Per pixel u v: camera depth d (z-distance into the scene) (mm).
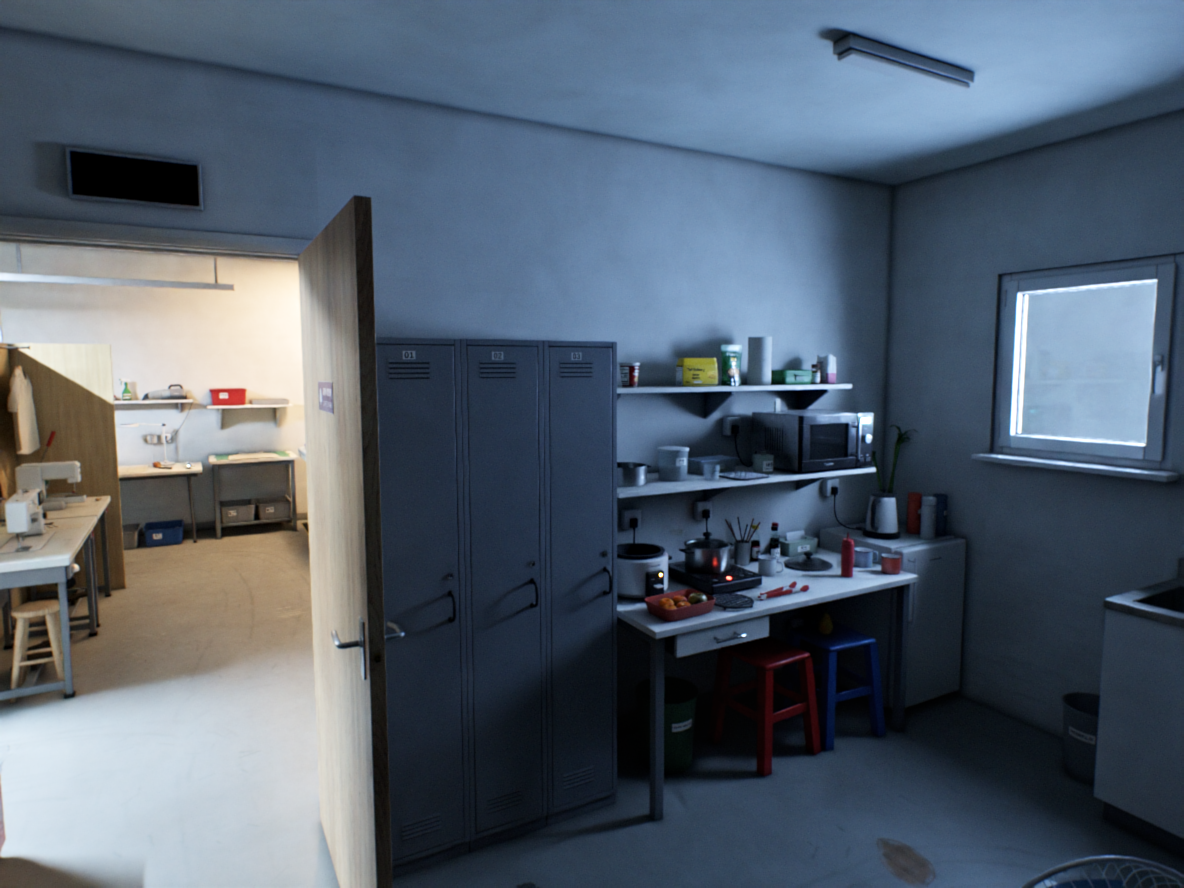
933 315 3790
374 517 1728
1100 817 2731
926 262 3811
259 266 7795
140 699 3737
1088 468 3072
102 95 2235
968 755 3171
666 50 2274
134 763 3128
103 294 7143
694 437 3445
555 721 2656
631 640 3362
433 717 2425
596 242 3108
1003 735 3343
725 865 2473
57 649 3799
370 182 2639
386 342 2252
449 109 2757
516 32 2149
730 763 3113
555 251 3018
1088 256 3124
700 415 3452
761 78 2495
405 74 2452
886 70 2294
